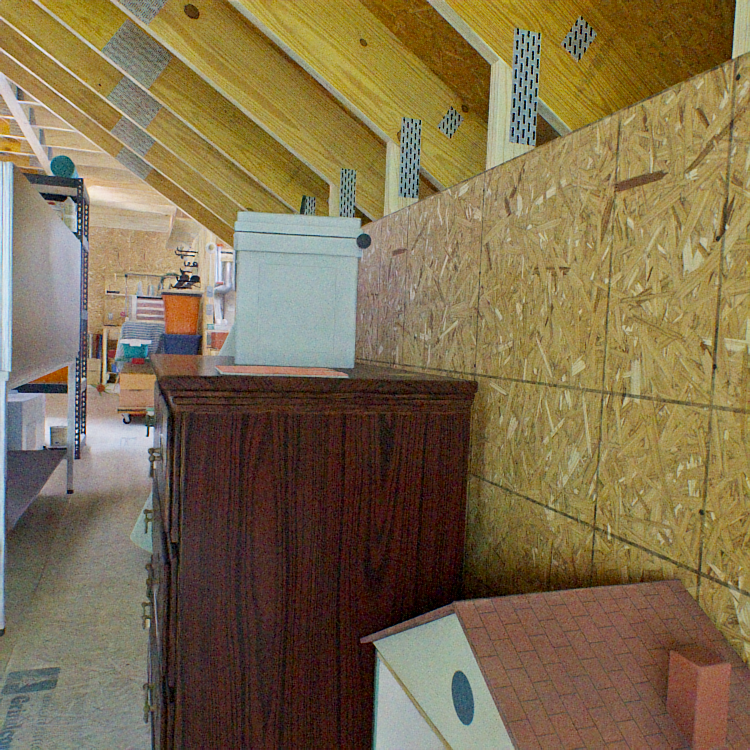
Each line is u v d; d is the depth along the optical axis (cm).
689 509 85.0
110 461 452.3
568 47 138.8
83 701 161.5
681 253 87.0
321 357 136.9
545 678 68.6
